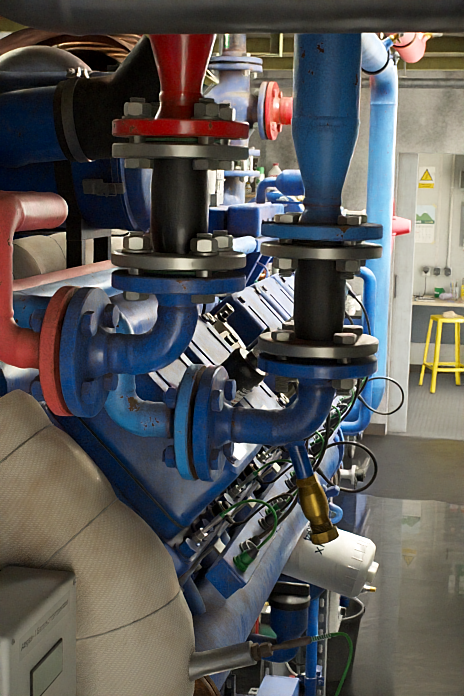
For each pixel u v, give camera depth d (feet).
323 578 8.523
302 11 2.811
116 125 3.716
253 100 12.023
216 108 3.646
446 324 35.251
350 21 2.816
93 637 3.990
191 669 4.149
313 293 4.234
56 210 4.423
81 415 3.940
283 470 6.442
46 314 3.831
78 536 4.005
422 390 32.904
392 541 19.209
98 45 10.541
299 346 4.144
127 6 2.891
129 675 3.980
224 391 4.544
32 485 3.989
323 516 4.414
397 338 26.997
